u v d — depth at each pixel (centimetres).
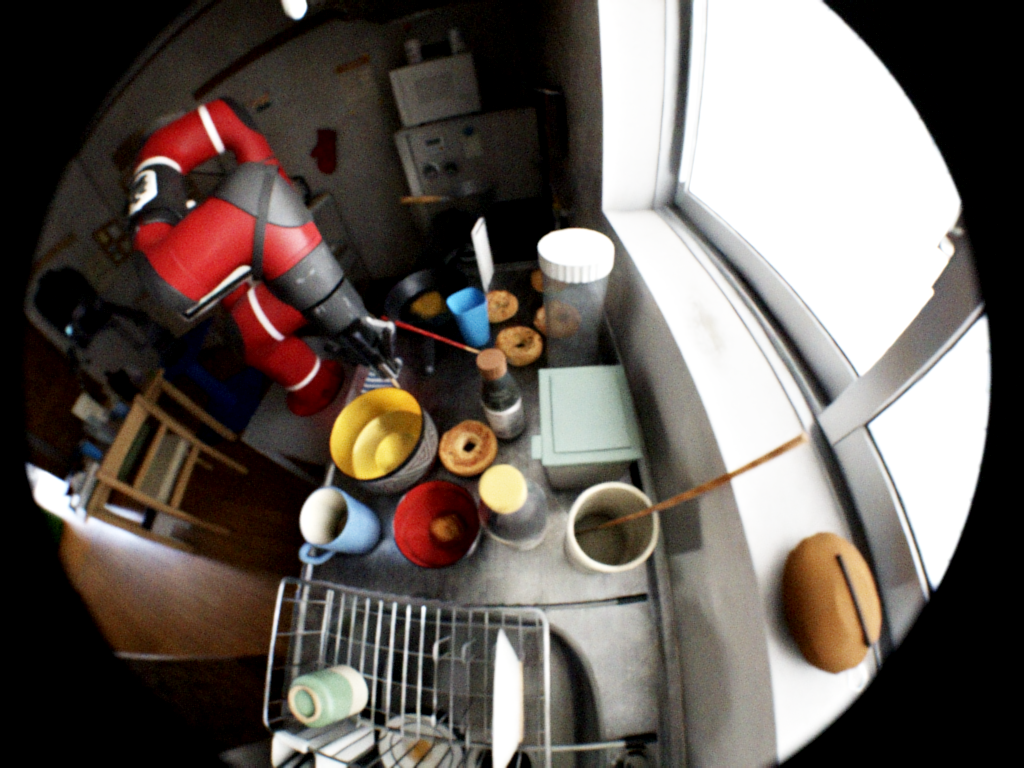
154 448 87.4
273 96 117.1
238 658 62.9
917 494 8.2
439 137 103.5
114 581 90.7
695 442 24.4
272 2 73.2
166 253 19.2
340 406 78.2
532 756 26.5
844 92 9.7
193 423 175.6
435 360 59.1
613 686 23.1
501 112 97.3
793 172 18.2
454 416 50.4
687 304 29.2
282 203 24.6
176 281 20.6
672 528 28.8
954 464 6.0
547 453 32.1
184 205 26.6
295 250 27.5
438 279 74.3
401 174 169.8
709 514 21.1
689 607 22.3
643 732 18.6
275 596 98.2
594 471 33.7
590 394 35.7
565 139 66.7
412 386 55.8
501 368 34.9
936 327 7.2
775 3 10.3
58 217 87.3
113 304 92.1
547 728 15.8
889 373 10.7
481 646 40.4
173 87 89.6
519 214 106.3
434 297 71.6
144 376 105.1
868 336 14.1
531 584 32.8
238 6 68.0
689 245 35.7
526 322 62.1
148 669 29.9
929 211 7.2
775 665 9.4
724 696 12.9
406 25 73.9
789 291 22.2
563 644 38.3
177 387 210.6
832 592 8.7
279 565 108.0
